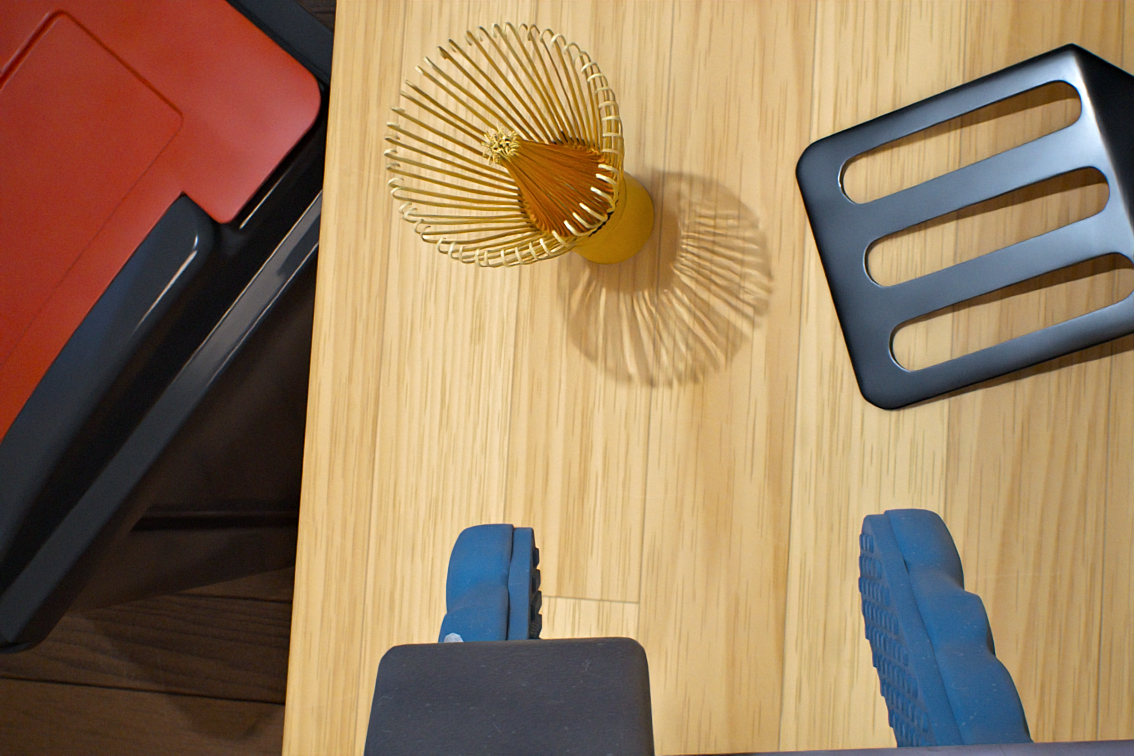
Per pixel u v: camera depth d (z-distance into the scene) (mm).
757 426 556
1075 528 527
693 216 568
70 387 1029
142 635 1563
